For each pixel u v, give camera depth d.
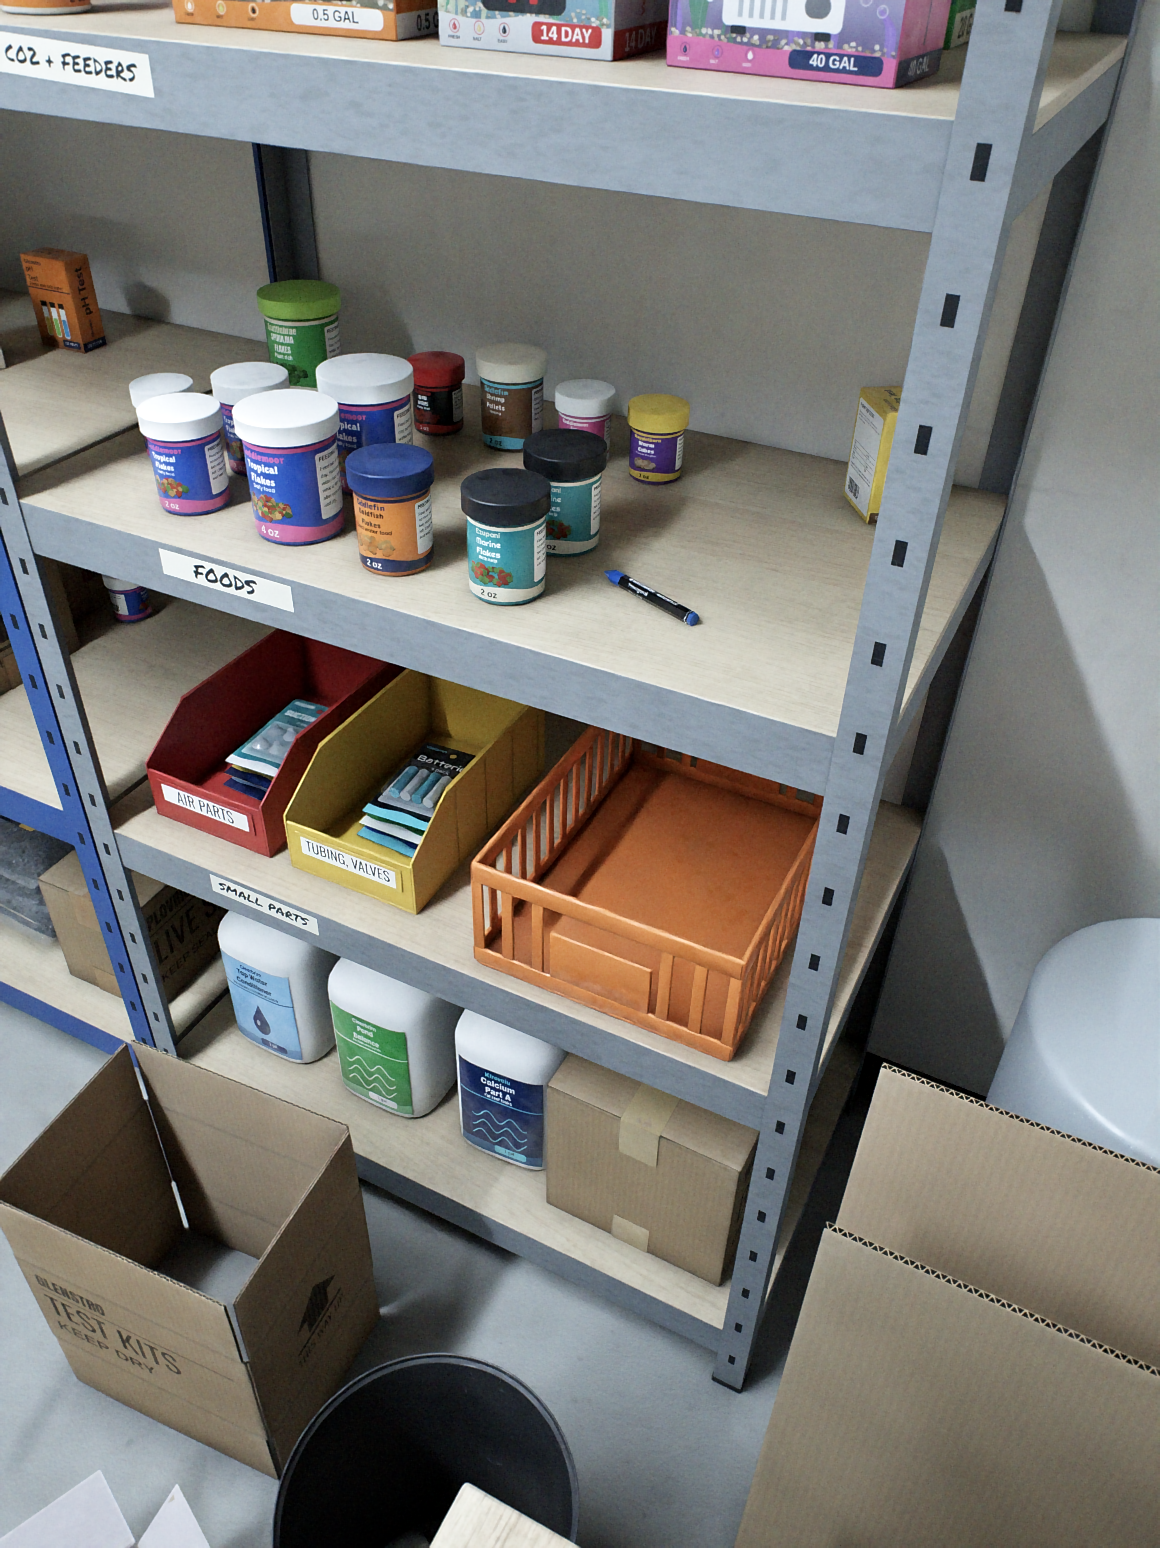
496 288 1.349
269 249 1.412
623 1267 1.448
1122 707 1.282
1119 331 1.087
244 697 1.510
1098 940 1.238
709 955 1.078
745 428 1.304
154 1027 1.634
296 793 1.319
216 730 1.478
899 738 0.935
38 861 1.771
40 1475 1.359
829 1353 0.931
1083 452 1.158
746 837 1.410
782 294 1.207
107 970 1.740
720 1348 1.410
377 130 0.770
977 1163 0.940
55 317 1.466
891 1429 0.937
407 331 1.434
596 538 1.083
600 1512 1.341
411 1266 1.570
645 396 1.196
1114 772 1.327
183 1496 1.194
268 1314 1.201
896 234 1.128
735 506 1.170
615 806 1.451
